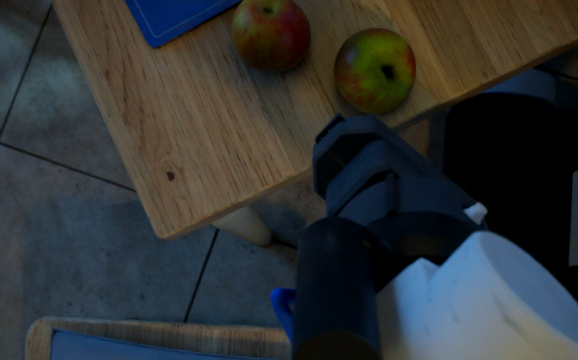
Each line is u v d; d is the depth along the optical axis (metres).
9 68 1.647
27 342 1.112
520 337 0.310
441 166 1.557
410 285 0.358
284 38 0.760
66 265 1.586
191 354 1.048
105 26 0.840
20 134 1.627
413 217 0.407
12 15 1.662
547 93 1.394
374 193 0.444
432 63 0.810
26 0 1.664
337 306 0.327
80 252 1.587
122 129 0.824
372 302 0.345
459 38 0.811
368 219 0.422
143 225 1.585
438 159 1.560
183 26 0.827
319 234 0.385
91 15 0.843
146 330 1.101
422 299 0.340
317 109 0.812
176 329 1.099
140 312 1.563
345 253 0.367
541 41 0.805
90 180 1.604
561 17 0.806
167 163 0.816
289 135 0.811
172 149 0.818
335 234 0.382
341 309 0.326
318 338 0.314
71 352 1.039
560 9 0.807
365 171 0.472
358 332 0.315
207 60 0.827
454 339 0.321
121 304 1.568
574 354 0.313
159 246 1.577
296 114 0.813
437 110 0.823
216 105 0.820
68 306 1.575
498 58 0.806
